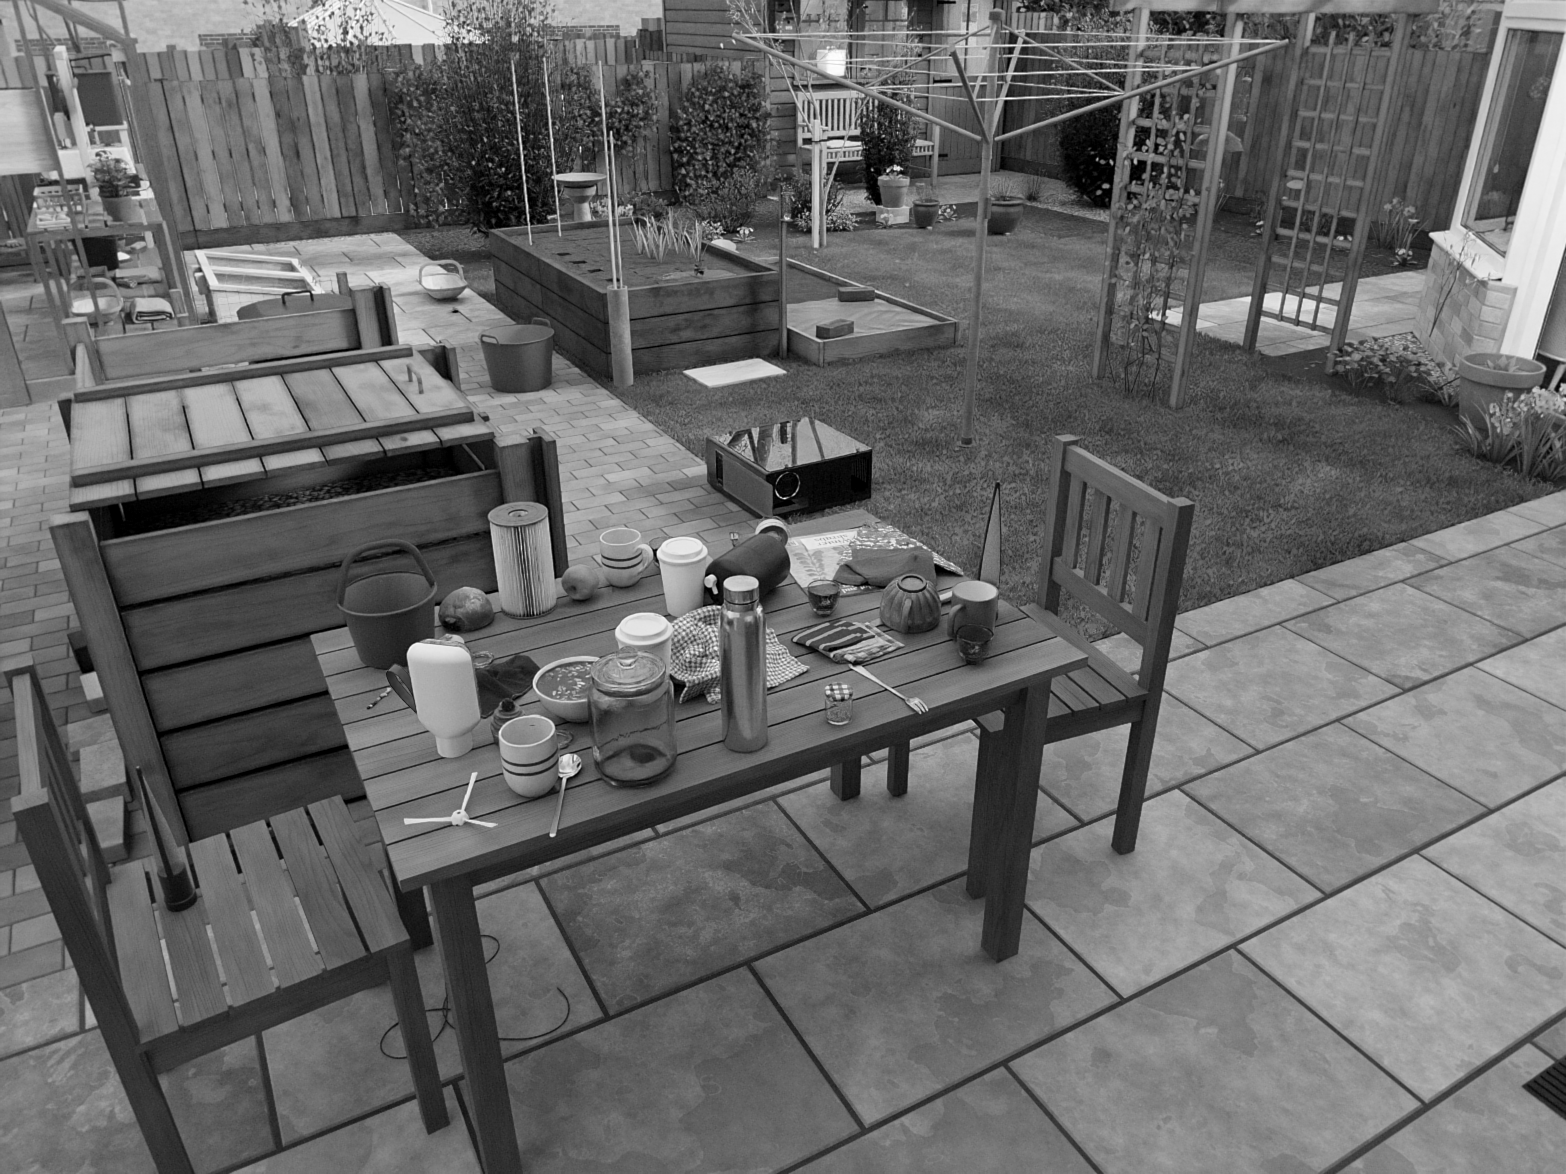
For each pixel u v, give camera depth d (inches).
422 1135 78.86
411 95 367.91
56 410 218.91
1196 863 103.72
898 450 197.74
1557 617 144.55
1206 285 311.07
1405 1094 81.54
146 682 96.89
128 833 106.99
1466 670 133.25
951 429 206.96
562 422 211.36
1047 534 106.63
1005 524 169.40
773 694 75.78
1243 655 136.41
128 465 94.18
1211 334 266.15
